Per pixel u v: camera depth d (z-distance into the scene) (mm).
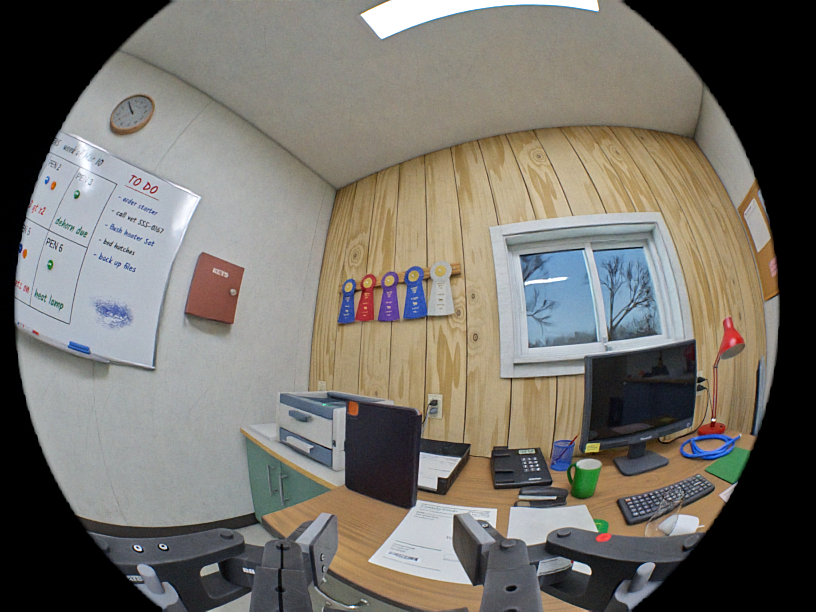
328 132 1249
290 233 1430
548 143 995
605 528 182
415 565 237
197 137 742
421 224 1313
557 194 935
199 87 595
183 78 456
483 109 1010
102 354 385
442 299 1117
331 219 1775
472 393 961
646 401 404
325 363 1431
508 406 867
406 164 1515
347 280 1460
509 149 1124
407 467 477
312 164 1539
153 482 431
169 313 735
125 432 406
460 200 1220
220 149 900
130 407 472
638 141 639
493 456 663
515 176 1075
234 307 987
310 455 762
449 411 990
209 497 669
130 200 482
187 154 720
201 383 842
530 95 817
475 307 1049
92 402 283
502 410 875
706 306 386
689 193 435
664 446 344
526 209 1012
